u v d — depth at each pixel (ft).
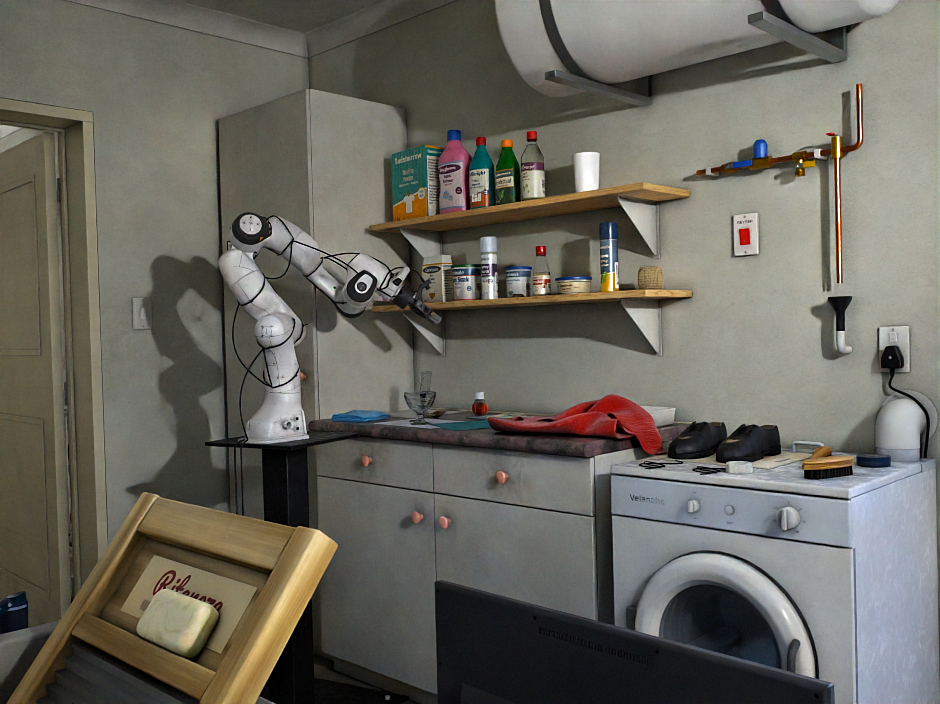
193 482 11.882
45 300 11.455
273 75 12.803
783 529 6.364
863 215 7.800
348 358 11.075
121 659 2.832
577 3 7.901
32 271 11.760
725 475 6.841
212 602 2.831
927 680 7.209
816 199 8.079
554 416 8.694
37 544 11.960
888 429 7.296
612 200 9.049
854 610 6.180
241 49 12.438
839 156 7.747
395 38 11.895
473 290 10.358
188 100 11.869
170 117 11.687
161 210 11.590
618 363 9.612
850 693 6.189
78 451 11.272
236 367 11.901
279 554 2.684
